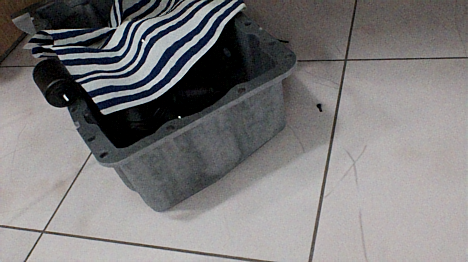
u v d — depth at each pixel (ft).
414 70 1.894
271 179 1.671
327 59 2.073
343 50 2.091
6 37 2.748
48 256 1.662
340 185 1.583
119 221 1.698
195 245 1.550
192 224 1.613
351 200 1.532
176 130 1.391
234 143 1.607
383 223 1.446
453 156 1.559
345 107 1.838
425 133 1.655
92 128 1.492
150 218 1.675
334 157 1.674
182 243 1.568
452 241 1.355
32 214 1.826
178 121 1.418
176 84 1.833
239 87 1.464
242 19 1.742
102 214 1.741
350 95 1.878
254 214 1.582
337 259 1.398
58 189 1.891
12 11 2.782
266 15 2.446
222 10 1.762
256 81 1.466
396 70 1.918
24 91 2.476
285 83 2.025
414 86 1.830
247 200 1.630
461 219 1.396
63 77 1.549
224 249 1.514
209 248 1.529
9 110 2.381
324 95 1.914
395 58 1.972
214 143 1.544
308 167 1.670
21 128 2.247
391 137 1.678
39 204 1.856
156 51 1.715
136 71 1.731
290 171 1.676
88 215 1.754
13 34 2.795
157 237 1.609
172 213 1.667
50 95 1.546
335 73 1.994
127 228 1.667
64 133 2.141
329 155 1.686
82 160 1.981
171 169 1.544
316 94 1.929
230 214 1.605
